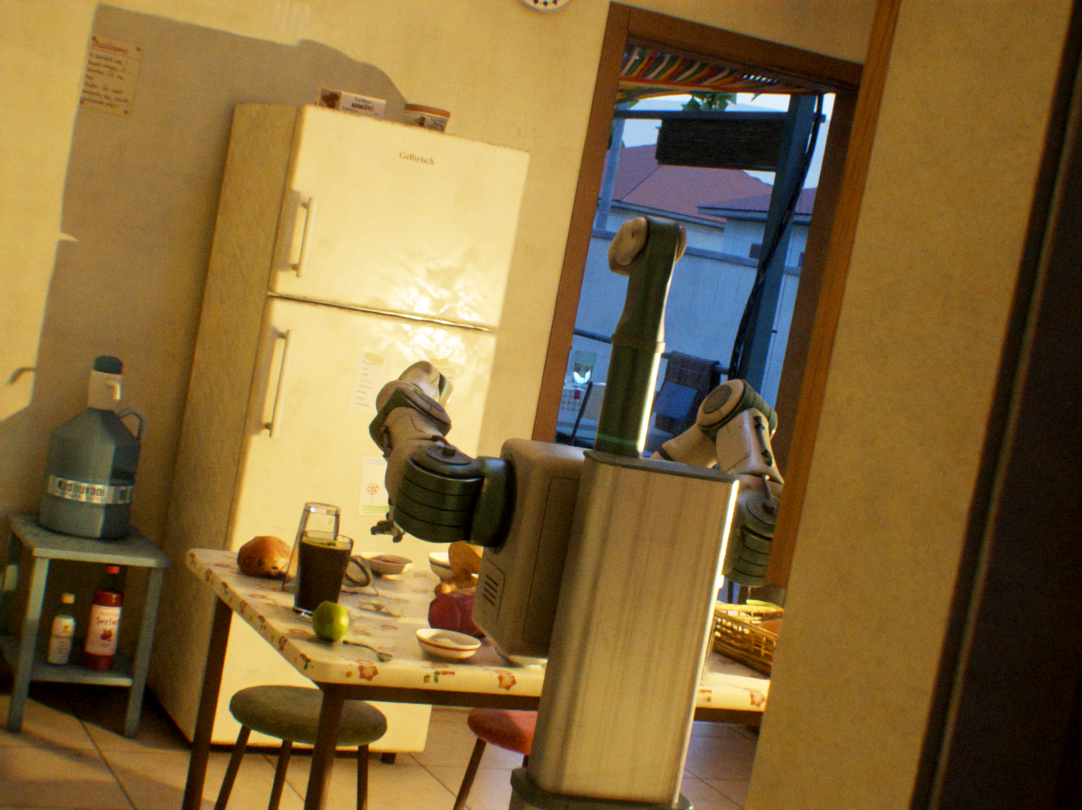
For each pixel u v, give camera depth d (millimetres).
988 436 779
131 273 4908
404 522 2220
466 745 5135
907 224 846
